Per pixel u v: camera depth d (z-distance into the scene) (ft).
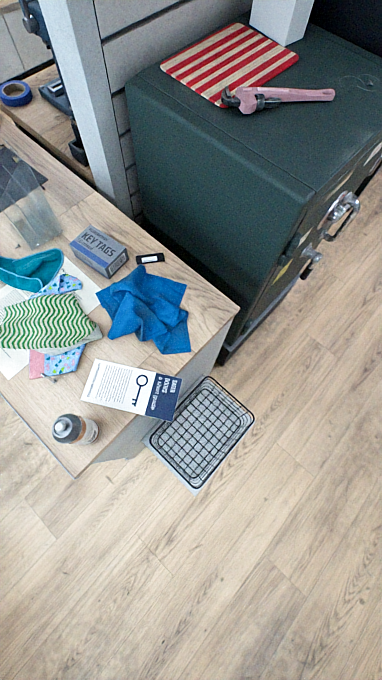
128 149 2.782
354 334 5.718
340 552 4.397
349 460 4.874
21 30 7.187
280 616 4.092
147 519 4.449
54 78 3.743
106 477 4.633
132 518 4.445
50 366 2.176
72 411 2.078
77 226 2.668
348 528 4.515
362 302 5.988
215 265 3.116
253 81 2.245
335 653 3.972
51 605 4.032
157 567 4.237
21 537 4.301
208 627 4.016
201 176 2.326
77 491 4.546
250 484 4.681
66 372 2.158
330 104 2.207
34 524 4.366
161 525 4.428
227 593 4.161
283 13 2.312
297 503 4.611
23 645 3.871
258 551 4.359
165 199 2.907
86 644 3.901
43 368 2.171
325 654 3.964
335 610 4.141
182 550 4.324
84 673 3.797
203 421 3.579
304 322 5.768
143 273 2.451
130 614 4.032
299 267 4.321
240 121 2.094
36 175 2.868
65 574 4.163
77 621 3.982
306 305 5.909
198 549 4.337
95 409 2.090
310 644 3.995
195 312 2.401
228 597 4.145
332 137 2.072
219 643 3.960
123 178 2.977
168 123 2.179
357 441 4.990
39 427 2.031
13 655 3.832
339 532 4.491
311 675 3.881
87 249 2.386
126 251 2.450
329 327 5.751
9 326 2.252
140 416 2.348
